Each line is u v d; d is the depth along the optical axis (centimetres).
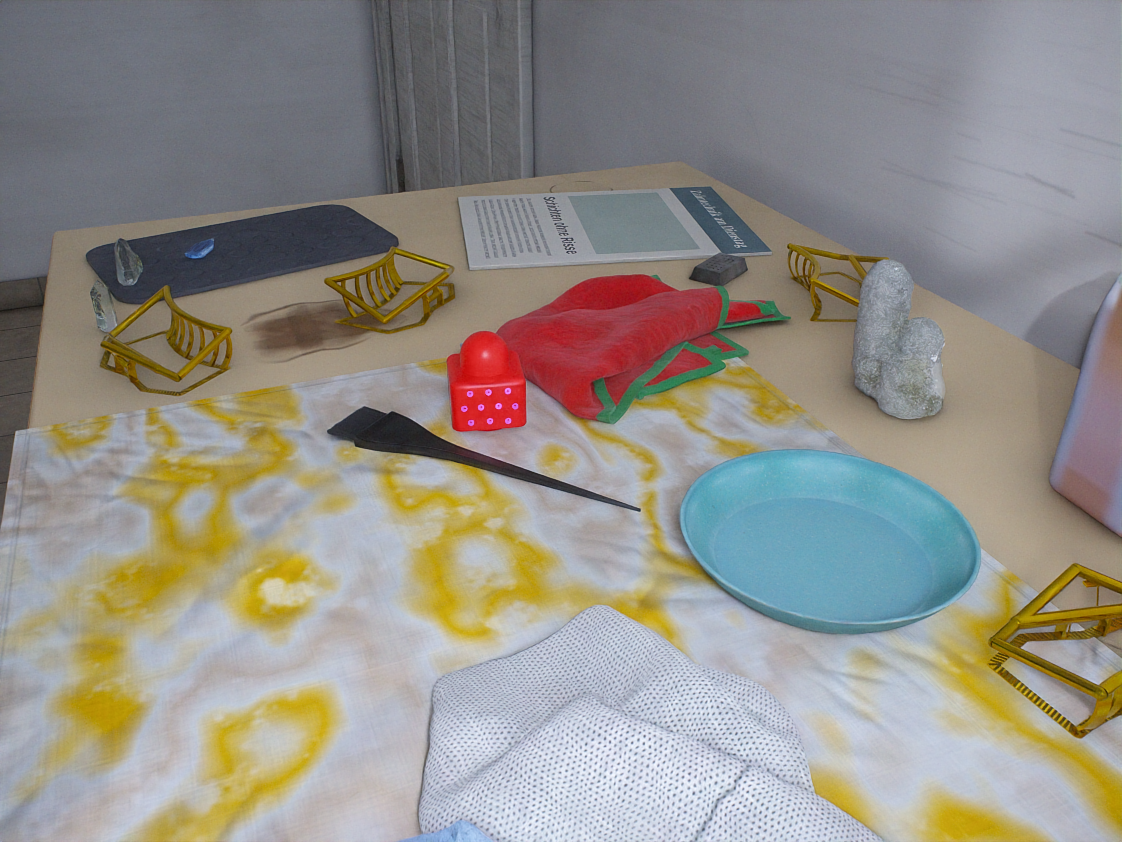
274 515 54.9
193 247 90.6
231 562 51.2
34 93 247.8
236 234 95.0
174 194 271.3
